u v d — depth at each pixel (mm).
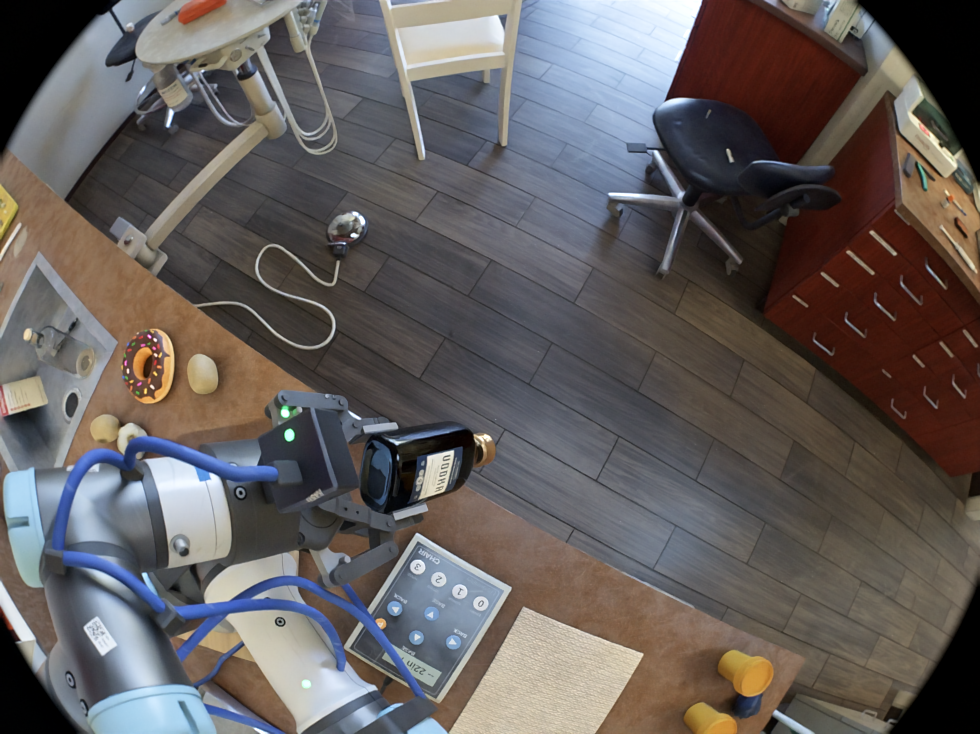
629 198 1529
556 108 1762
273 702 468
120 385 567
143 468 204
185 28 885
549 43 1883
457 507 531
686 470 1420
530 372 1498
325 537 292
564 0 1999
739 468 1417
